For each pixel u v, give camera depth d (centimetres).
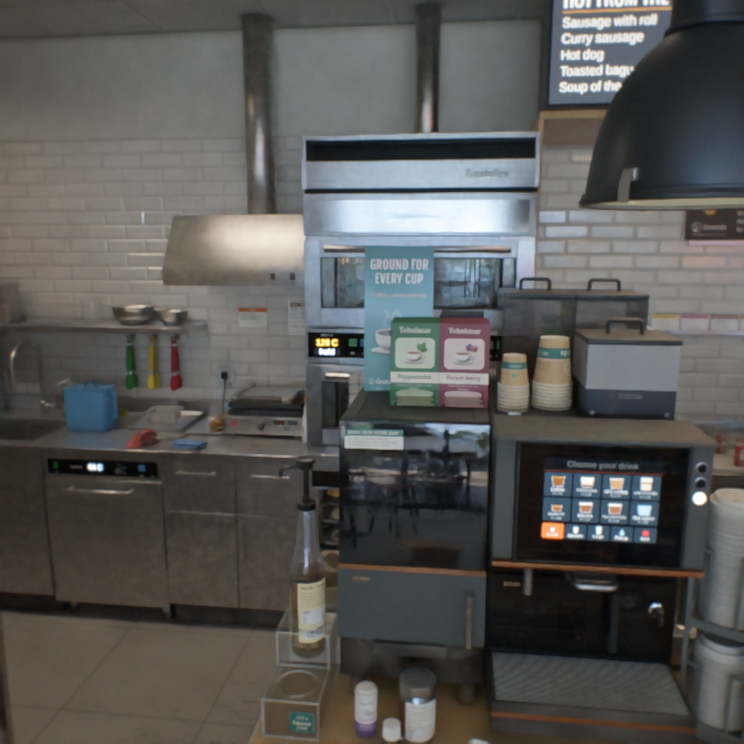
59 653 311.9
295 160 355.7
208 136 359.0
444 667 132.2
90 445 325.1
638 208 156.5
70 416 349.2
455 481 125.3
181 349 382.3
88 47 358.3
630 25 257.6
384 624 129.9
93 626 334.1
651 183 121.0
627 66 260.2
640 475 109.3
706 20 123.4
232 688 287.5
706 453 107.8
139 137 363.5
